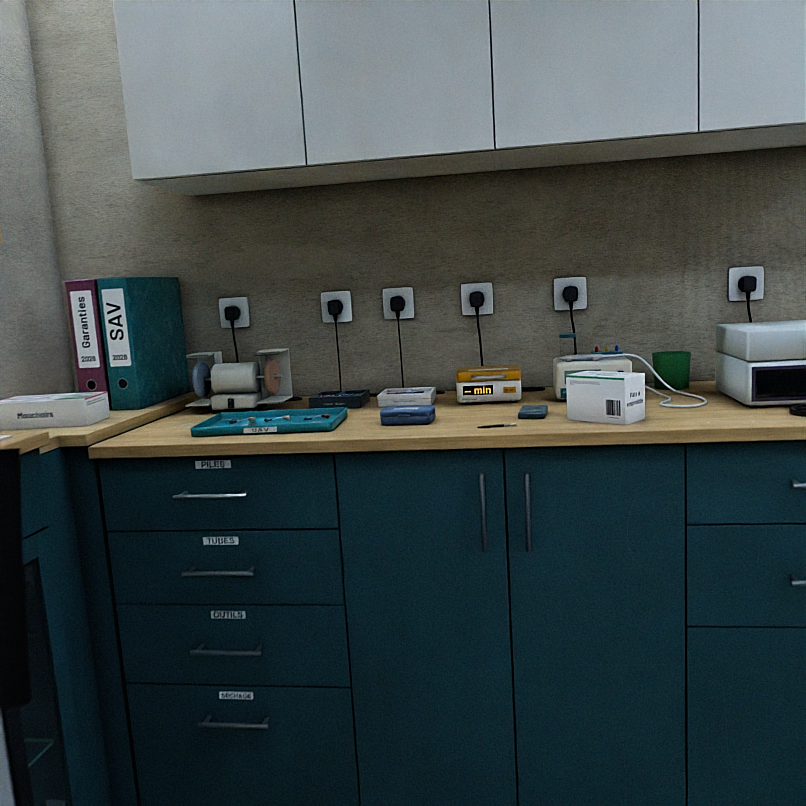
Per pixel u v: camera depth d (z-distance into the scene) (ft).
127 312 5.947
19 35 6.624
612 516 4.672
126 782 5.519
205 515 5.064
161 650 5.276
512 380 5.753
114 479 5.118
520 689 4.940
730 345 5.292
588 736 4.925
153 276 6.951
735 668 4.713
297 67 5.408
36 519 4.708
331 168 5.705
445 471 4.779
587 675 4.859
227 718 5.287
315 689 5.153
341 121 5.424
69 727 4.966
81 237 6.991
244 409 6.297
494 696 4.974
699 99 5.068
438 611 4.936
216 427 5.129
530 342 6.557
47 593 4.789
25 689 2.159
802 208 6.079
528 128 5.250
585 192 6.296
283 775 5.296
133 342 5.994
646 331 6.403
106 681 5.407
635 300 6.376
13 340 6.401
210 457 4.993
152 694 5.343
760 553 4.579
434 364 6.708
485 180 6.395
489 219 6.442
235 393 6.242
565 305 6.430
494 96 5.249
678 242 6.254
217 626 5.184
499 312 6.554
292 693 5.183
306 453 4.892
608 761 4.932
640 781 4.923
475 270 6.526
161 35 5.510
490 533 4.801
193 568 5.106
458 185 6.434
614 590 4.745
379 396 5.951
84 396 5.496
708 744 4.817
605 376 4.762
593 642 4.818
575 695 4.892
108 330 5.994
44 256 6.862
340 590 5.011
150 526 5.136
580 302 6.408
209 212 6.780
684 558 4.650
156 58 5.542
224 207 6.754
